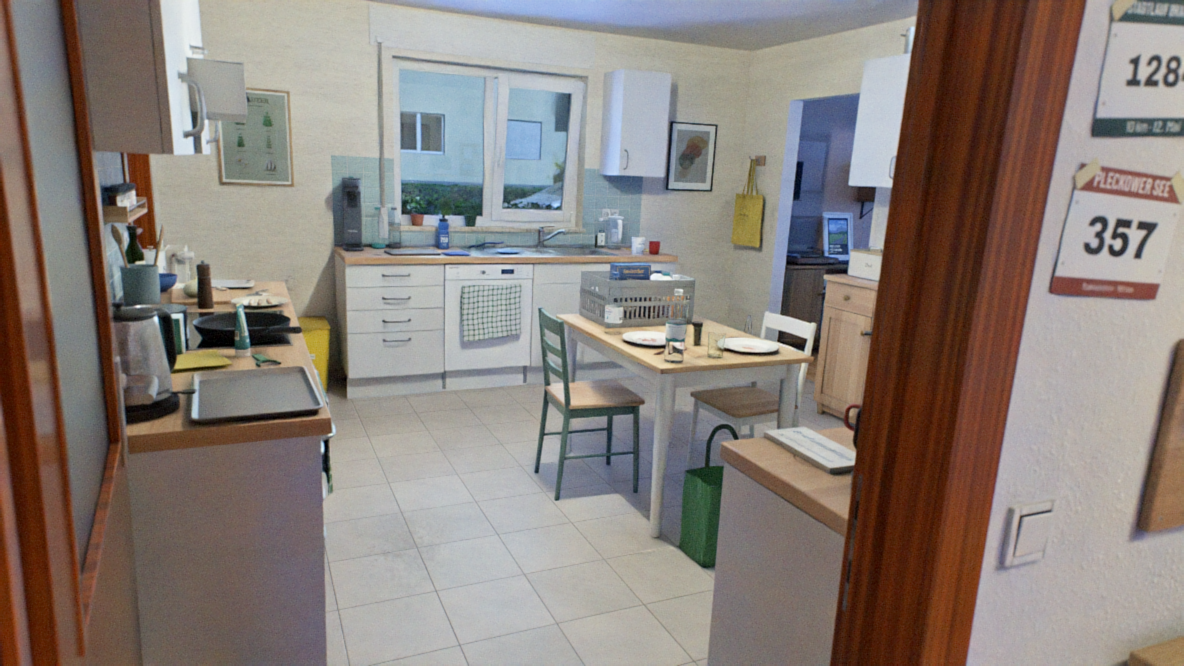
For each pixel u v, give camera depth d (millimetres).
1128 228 931
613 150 5453
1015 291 862
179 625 1679
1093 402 985
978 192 832
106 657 1039
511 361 5111
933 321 893
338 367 5228
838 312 4663
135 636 1488
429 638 2420
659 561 2957
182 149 1694
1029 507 966
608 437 3849
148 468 1582
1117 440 1024
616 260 5237
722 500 1673
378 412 4555
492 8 4814
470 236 5400
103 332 1340
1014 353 885
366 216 5082
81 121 1262
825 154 6505
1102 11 834
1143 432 1043
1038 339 915
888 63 4331
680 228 6087
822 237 6692
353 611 2547
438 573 2800
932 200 887
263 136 4721
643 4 4498
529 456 3966
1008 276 852
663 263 5423
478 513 3292
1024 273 861
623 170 5408
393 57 5048
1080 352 952
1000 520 963
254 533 1699
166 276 3192
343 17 4768
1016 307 869
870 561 994
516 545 3030
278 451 1680
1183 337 1030
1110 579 1090
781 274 5927
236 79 2119
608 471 3816
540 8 4742
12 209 639
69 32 1231
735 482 1624
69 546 794
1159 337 1009
